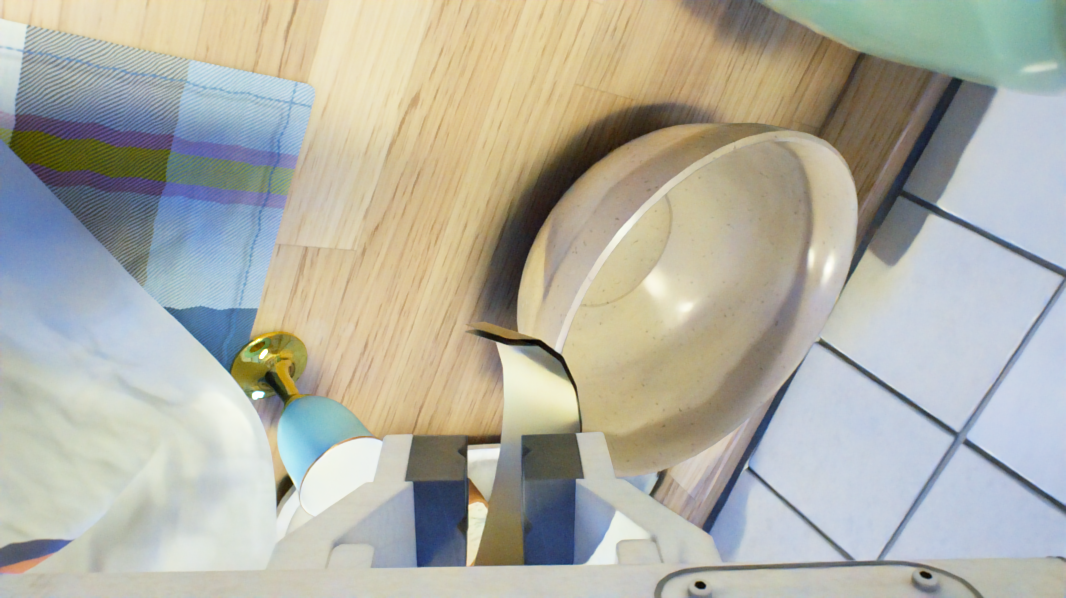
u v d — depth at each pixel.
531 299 0.362
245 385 0.361
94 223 0.295
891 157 0.468
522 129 0.379
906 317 0.478
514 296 0.432
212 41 0.286
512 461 0.160
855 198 0.399
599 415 0.437
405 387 0.422
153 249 0.312
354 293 0.374
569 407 0.154
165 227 0.310
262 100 0.305
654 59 0.401
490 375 0.453
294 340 0.365
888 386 0.489
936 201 0.468
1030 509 0.423
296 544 0.112
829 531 0.508
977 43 0.255
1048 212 0.424
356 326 0.385
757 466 0.550
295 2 0.295
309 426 0.314
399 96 0.336
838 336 0.509
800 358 0.452
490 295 0.422
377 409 0.419
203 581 0.094
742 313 0.469
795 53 0.455
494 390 0.461
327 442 0.306
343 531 0.115
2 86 0.258
